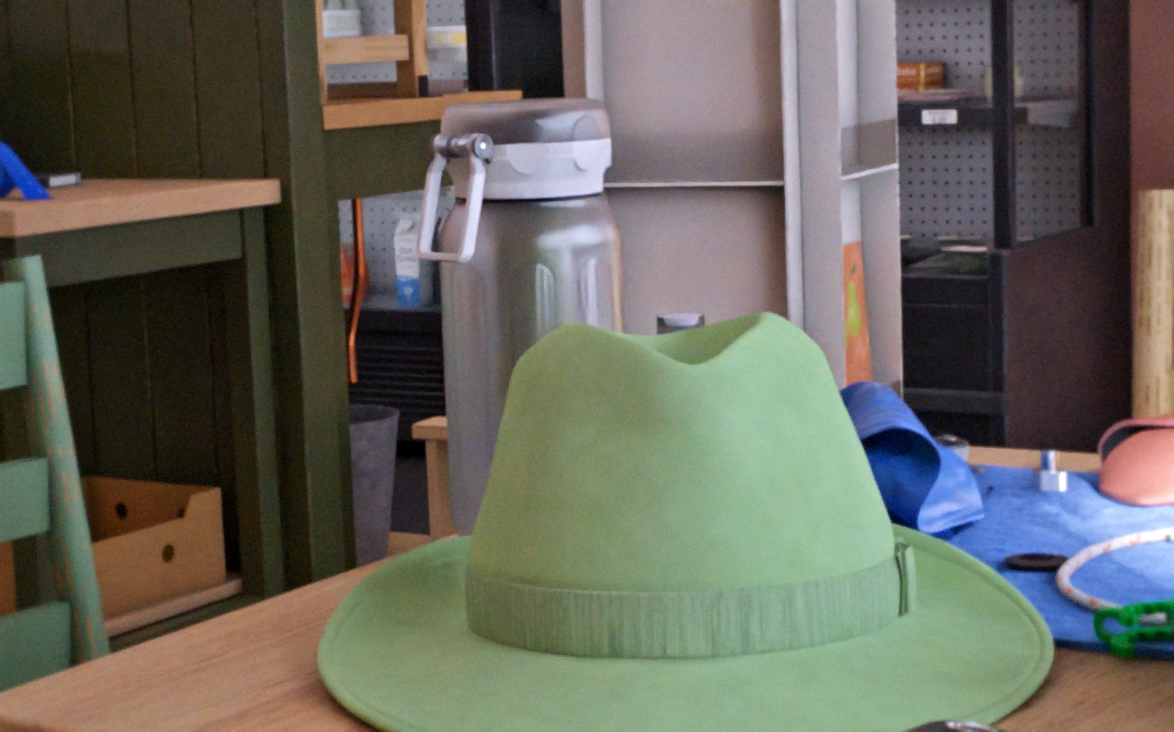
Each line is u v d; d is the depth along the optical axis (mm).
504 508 970
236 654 1060
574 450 944
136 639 3395
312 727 944
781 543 922
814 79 2116
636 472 923
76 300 3811
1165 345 1876
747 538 917
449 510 3718
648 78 2177
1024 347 4981
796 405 953
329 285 3646
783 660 918
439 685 949
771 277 2157
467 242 1155
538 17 5731
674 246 2189
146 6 3659
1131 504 1275
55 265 3230
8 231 3117
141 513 3706
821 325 2145
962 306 4948
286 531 3655
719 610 913
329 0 6324
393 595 1083
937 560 1098
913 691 915
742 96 2144
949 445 1399
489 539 976
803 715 887
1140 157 5501
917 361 5015
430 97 3885
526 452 966
